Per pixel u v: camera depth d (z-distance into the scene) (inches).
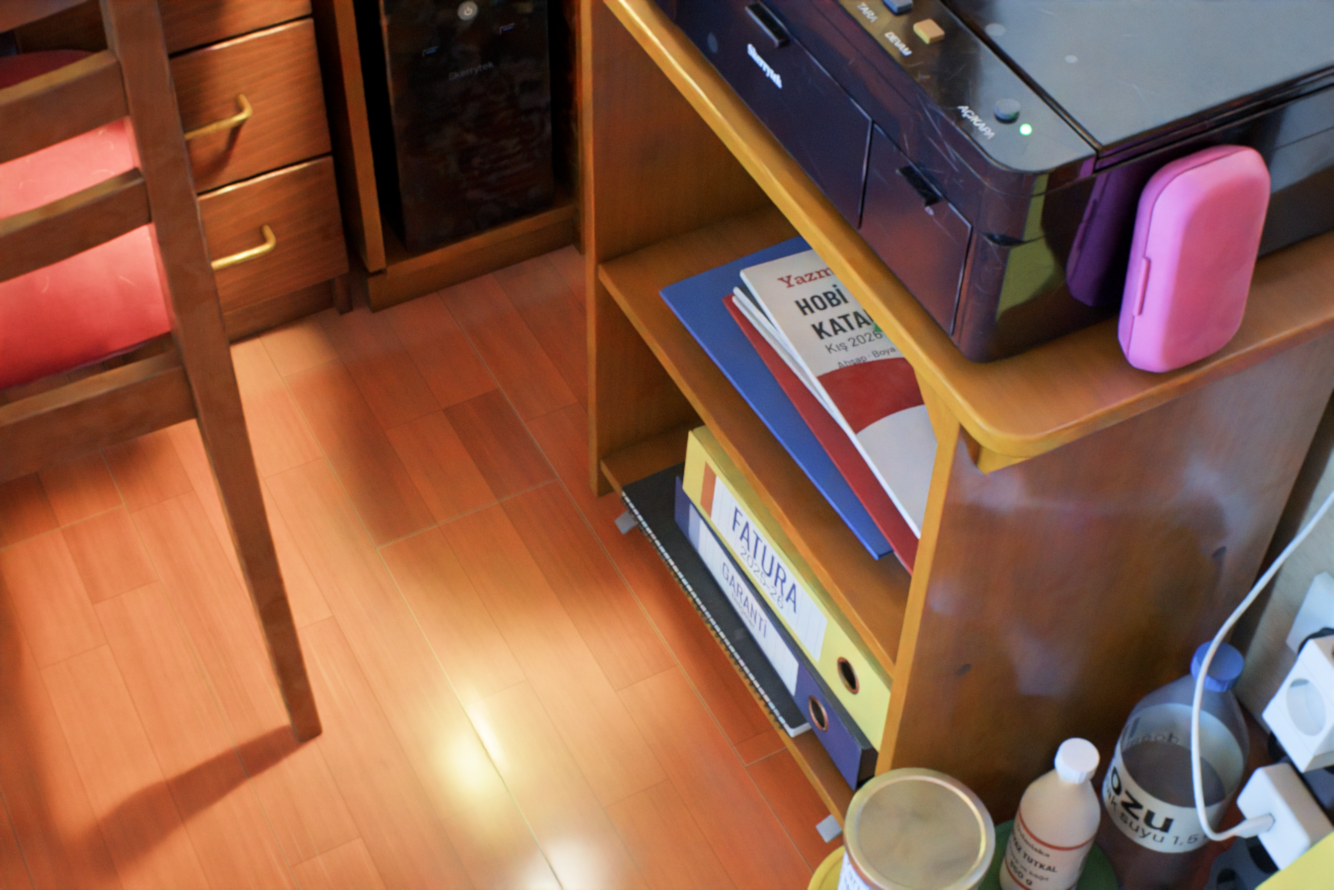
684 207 63.62
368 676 67.77
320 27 70.48
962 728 55.99
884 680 57.44
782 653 62.67
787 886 62.62
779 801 64.72
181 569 70.75
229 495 57.85
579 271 81.66
